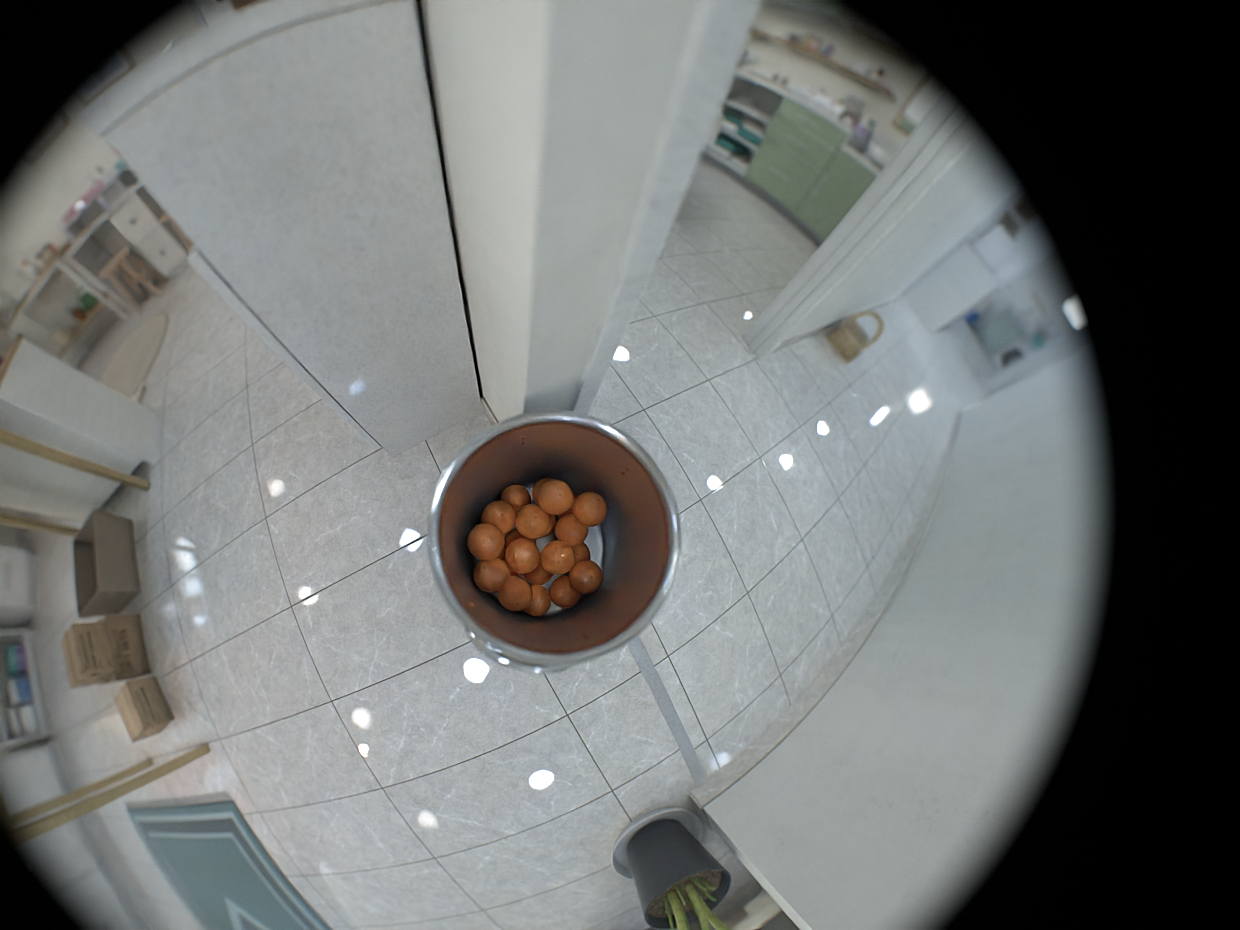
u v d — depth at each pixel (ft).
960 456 2.355
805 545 2.526
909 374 3.305
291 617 2.388
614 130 0.401
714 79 0.239
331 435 2.790
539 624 2.047
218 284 0.708
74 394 1.480
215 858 1.520
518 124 0.406
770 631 2.339
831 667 2.128
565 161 0.466
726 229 3.875
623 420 2.814
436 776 2.085
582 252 0.778
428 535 1.382
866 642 1.995
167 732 1.960
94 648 1.478
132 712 1.602
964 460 2.205
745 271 3.536
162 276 4.107
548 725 2.209
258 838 1.735
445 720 2.216
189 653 2.238
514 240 0.765
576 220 0.651
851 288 1.971
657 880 1.252
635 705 2.235
